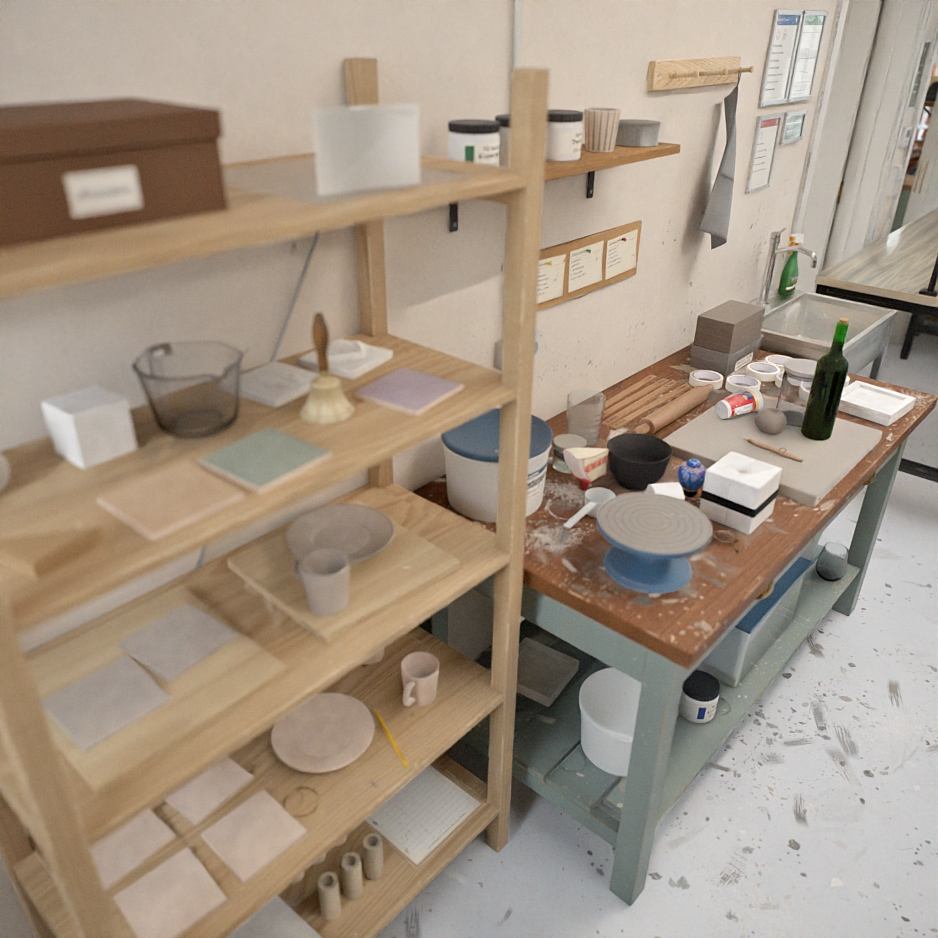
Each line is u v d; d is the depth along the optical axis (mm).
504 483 1469
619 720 1871
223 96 1227
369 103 1378
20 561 889
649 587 1553
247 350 1414
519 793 2109
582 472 1822
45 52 1031
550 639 2333
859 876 1915
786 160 2851
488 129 1477
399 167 1092
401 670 1644
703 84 2225
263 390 1307
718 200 2378
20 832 1343
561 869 1923
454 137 1493
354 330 1587
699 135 2338
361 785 1500
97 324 1199
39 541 916
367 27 1377
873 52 3534
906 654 2586
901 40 3443
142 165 870
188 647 1256
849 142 3697
